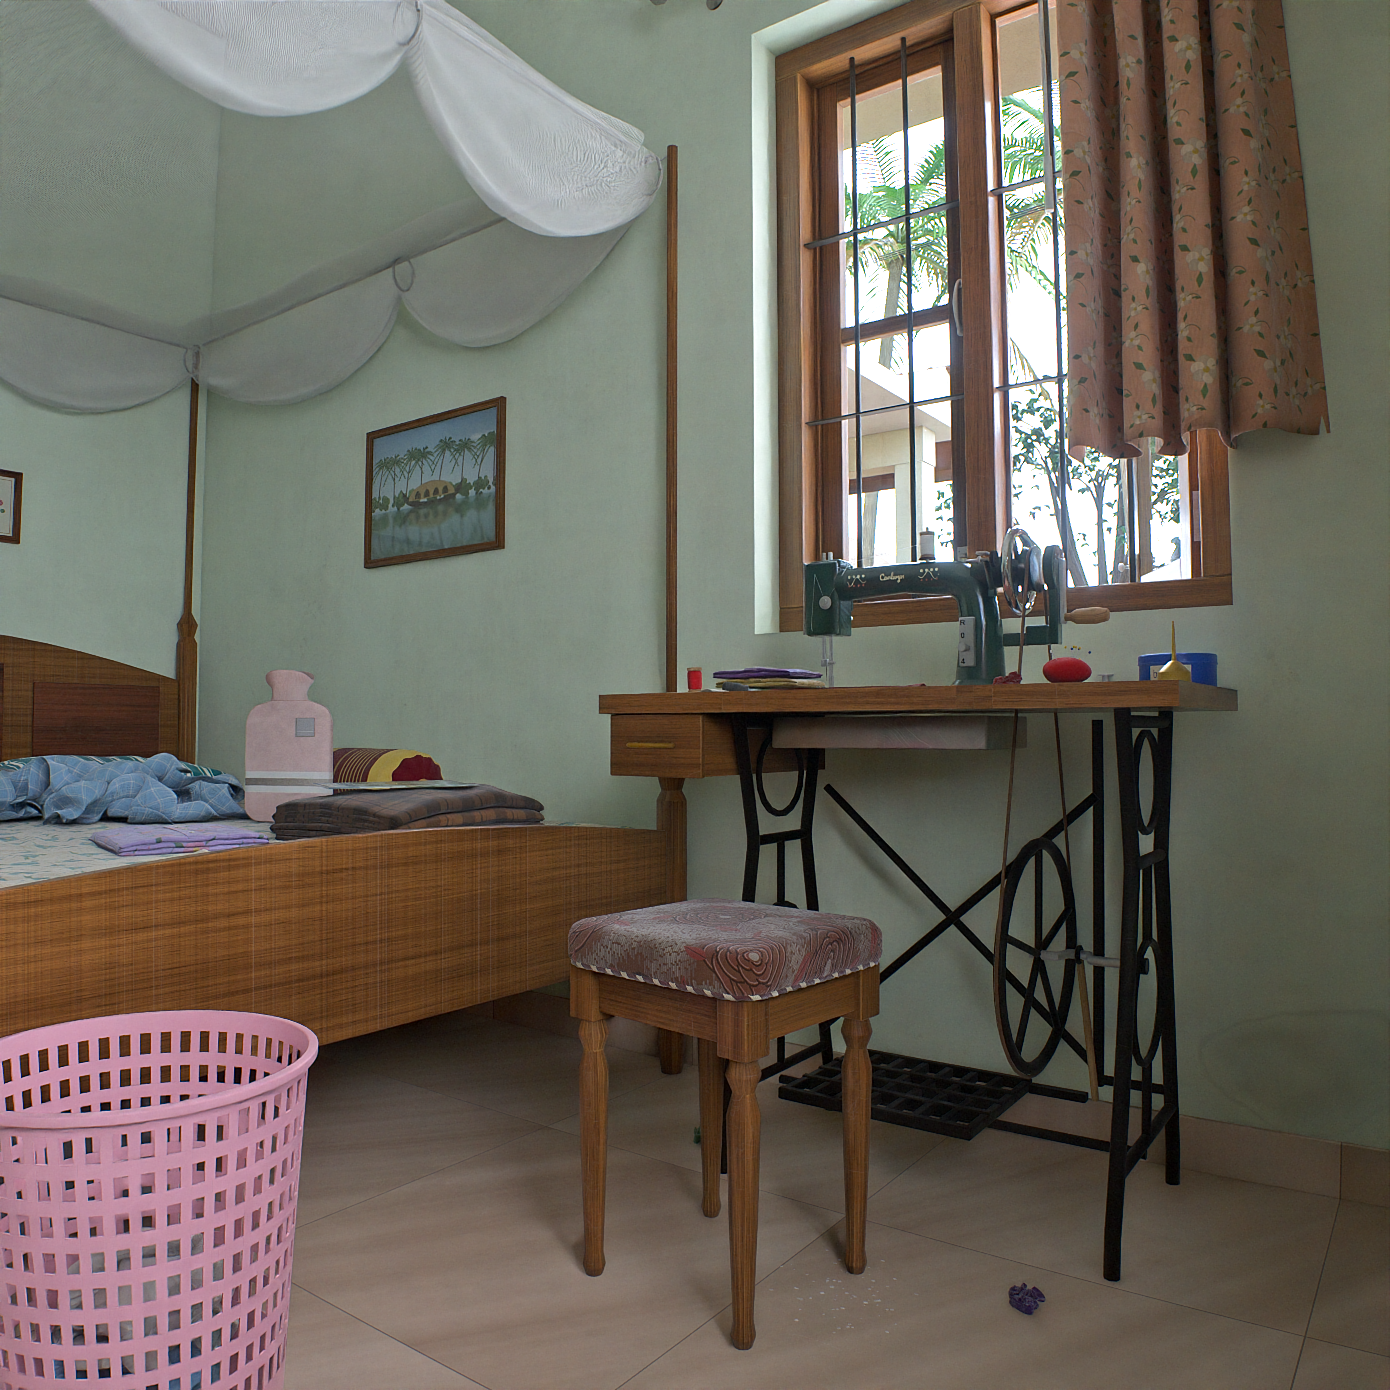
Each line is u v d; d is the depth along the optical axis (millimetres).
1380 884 1521
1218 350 1638
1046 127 1667
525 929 1843
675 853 2174
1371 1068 1517
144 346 3263
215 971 1380
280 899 1462
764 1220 1505
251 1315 1142
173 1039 1193
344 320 2926
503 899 1803
